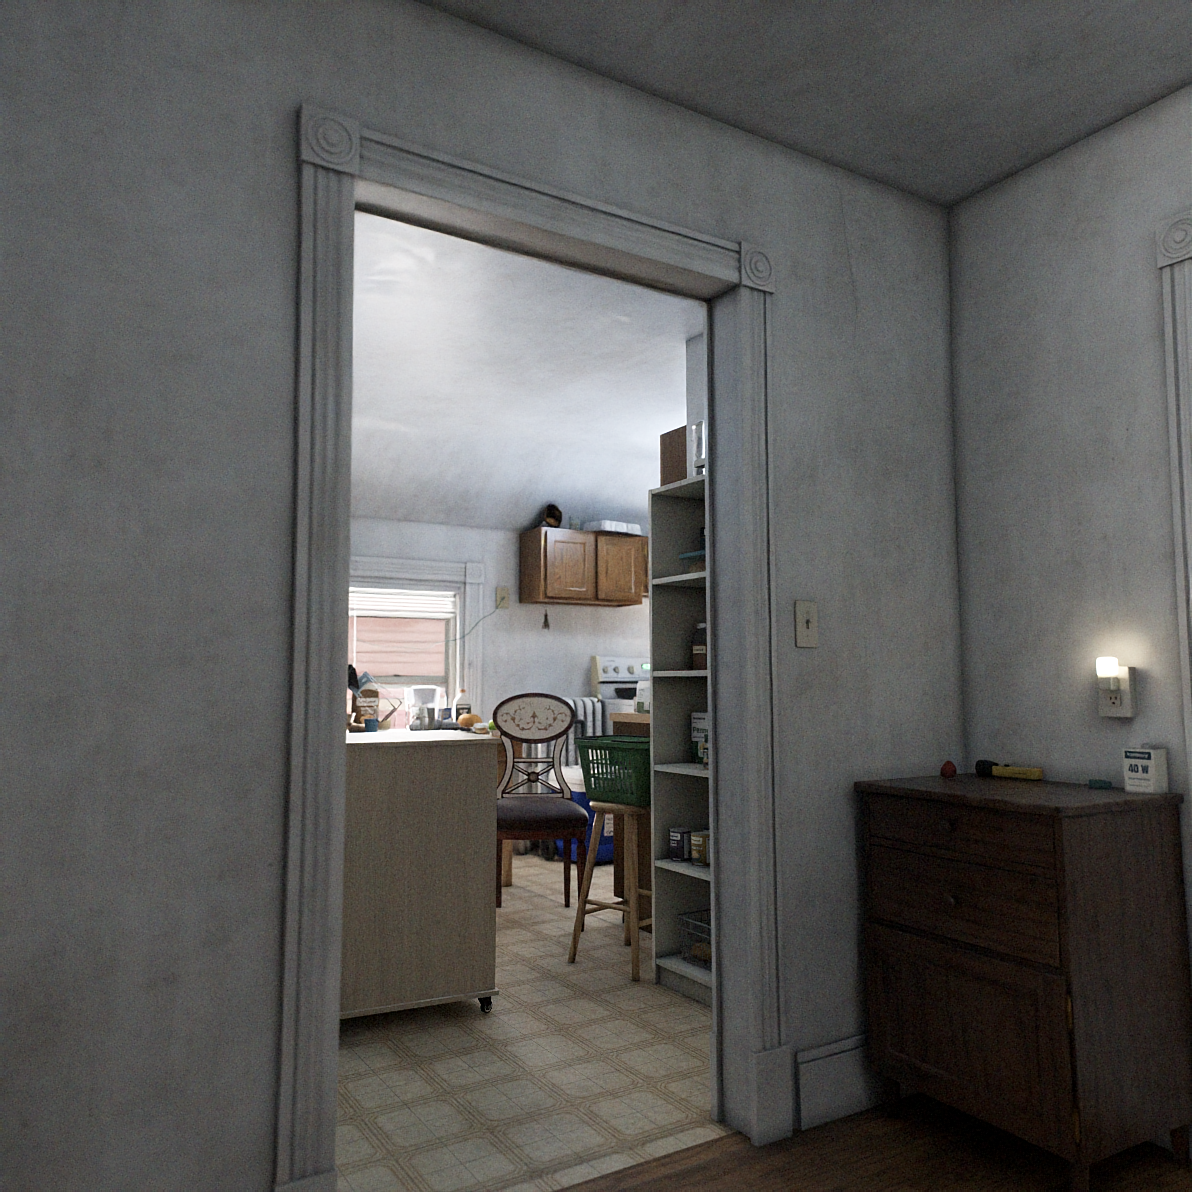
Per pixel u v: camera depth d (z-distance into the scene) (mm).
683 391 4641
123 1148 1578
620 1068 2659
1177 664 2268
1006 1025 2080
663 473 4198
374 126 1934
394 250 3128
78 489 1609
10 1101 1504
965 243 2817
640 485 6240
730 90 2298
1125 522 2383
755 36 2112
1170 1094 2122
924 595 2701
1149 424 2346
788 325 2499
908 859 2326
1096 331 2469
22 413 1576
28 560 1565
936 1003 2231
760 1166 2135
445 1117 2373
